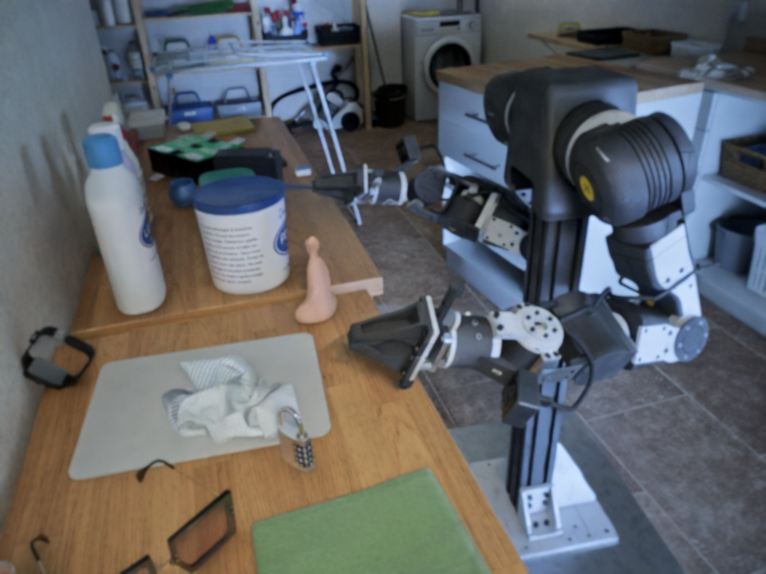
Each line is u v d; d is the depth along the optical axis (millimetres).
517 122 790
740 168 2346
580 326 664
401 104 5150
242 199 987
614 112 666
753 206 2646
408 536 560
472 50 5118
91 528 594
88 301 1043
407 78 5318
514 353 632
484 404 2075
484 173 2366
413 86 5206
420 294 2737
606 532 1064
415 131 5091
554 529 1052
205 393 701
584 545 1039
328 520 582
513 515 1091
